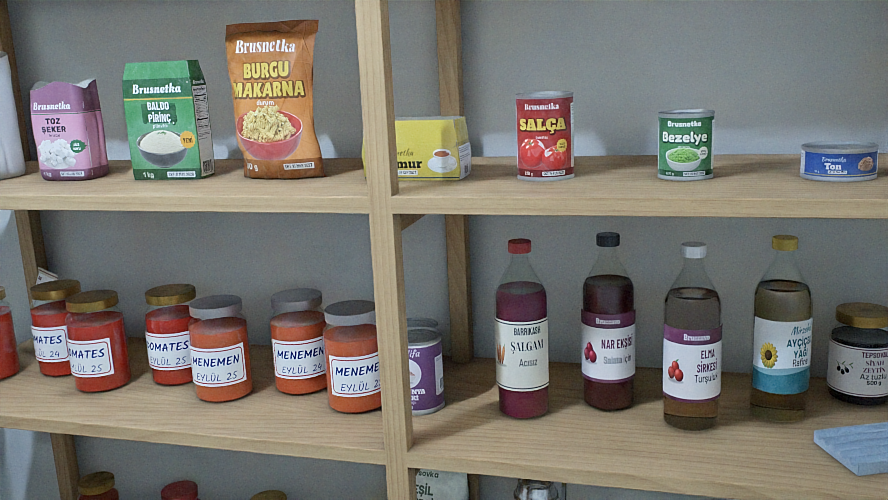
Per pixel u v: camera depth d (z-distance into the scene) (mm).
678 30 1285
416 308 1509
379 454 1154
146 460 1754
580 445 1139
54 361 1461
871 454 1045
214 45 1501
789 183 1024
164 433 1247
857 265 1291
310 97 1219
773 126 1279
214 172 1324
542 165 1118
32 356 1584
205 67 1515
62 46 1586
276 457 1664
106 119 1596
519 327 1188
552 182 1111
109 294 1406
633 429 1177
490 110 1392
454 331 1444
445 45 1337
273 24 1225
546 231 1412
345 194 1095
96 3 1546
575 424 1201
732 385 1307
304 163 1229
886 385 1200
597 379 1228
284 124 1220
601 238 1203
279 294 1359
